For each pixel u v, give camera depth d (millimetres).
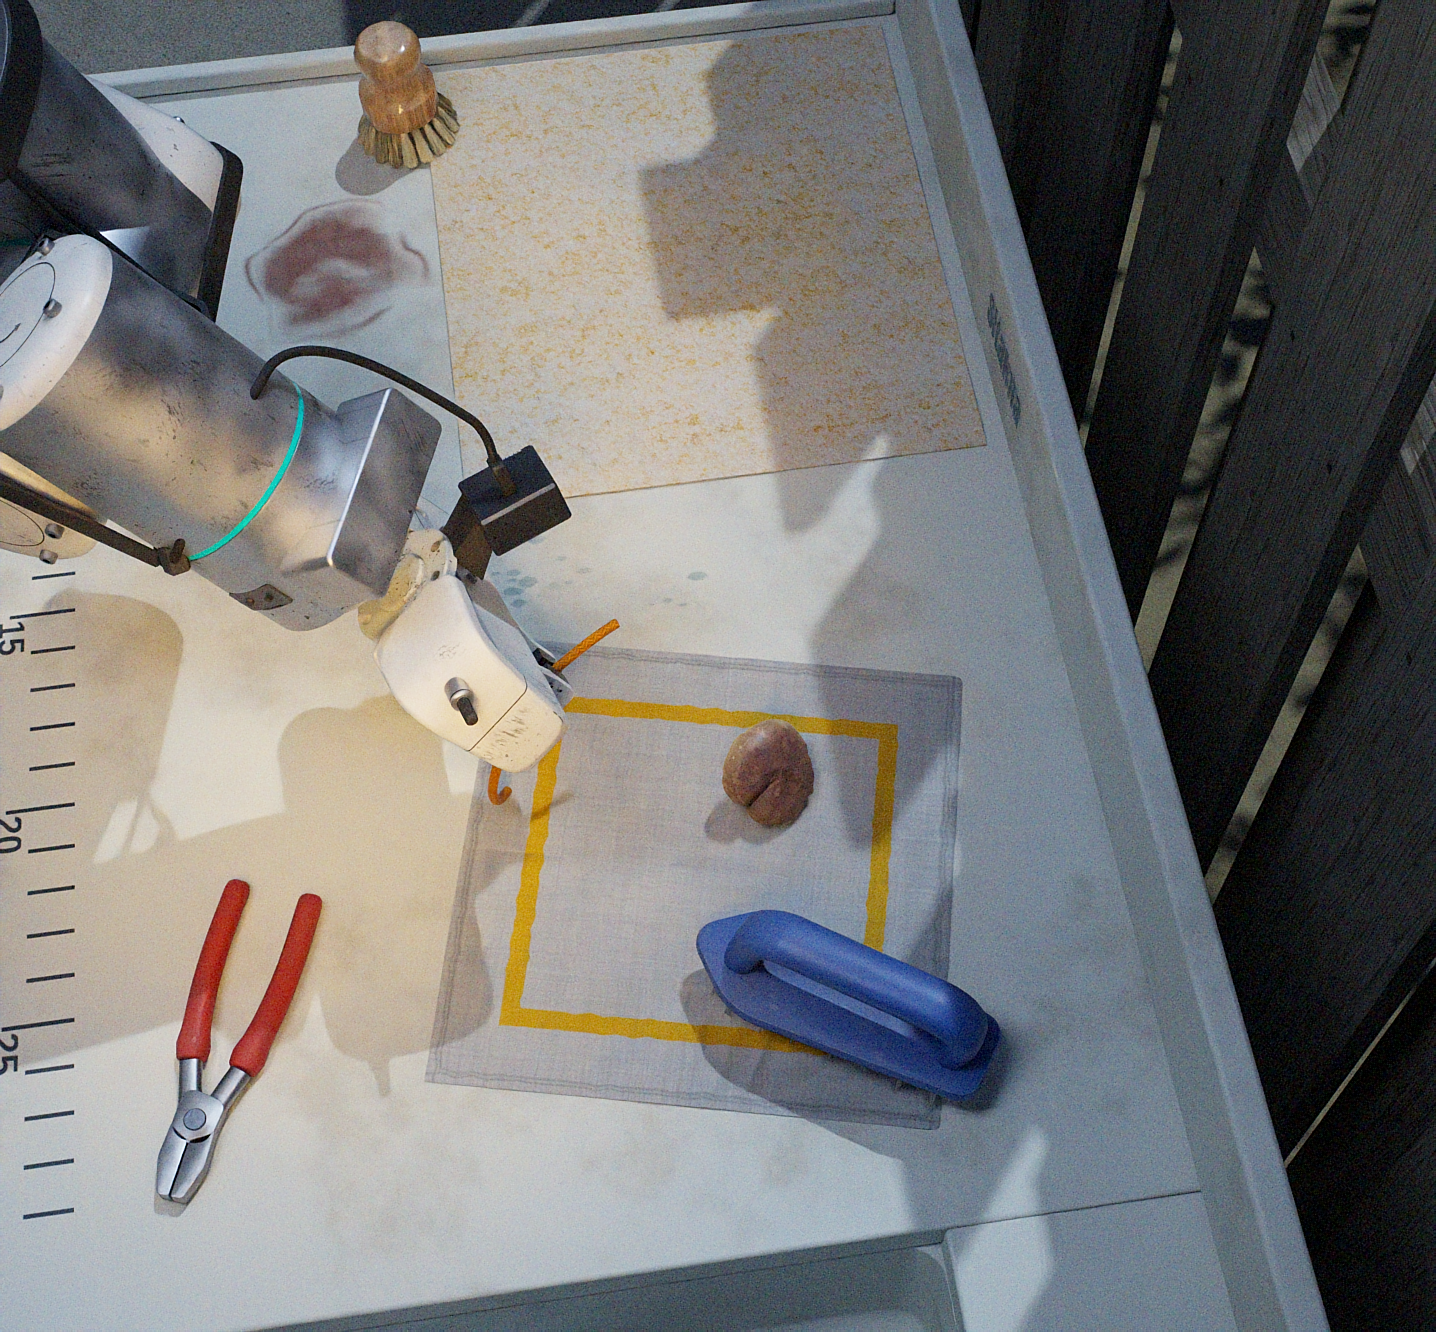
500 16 2783
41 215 1001
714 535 1291
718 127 1449
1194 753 1565
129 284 917
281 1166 1103
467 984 1150
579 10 2788
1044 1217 1087
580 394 1340
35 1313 1067
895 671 1243
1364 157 1116
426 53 1470
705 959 1117
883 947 1159
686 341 1360
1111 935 1162
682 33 1488
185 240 1043
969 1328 1060
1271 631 1359
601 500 1304
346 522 962
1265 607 1365
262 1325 1064
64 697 1239
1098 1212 1088
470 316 1371
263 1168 1102
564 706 1124
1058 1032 1135
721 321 1368
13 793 1209
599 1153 1105
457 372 1349
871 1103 1116
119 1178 1100
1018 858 1185
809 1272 1123
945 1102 1117
